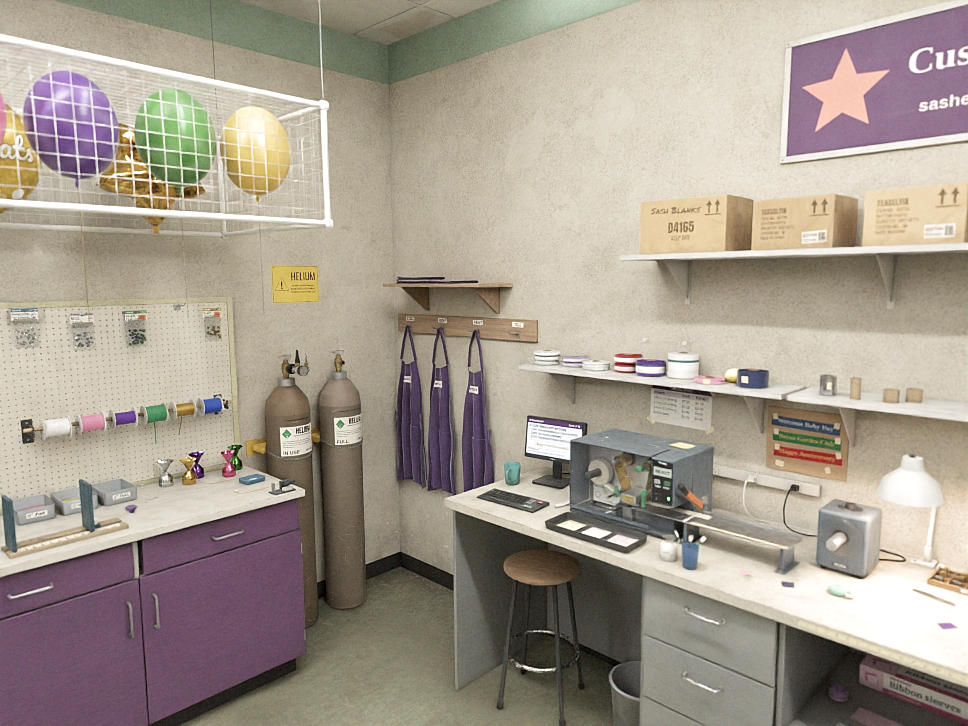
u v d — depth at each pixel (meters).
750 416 2.644
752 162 2.547
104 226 2.969
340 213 3.818
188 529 2.717
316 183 3.694
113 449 3.036
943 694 2.085
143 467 3.134
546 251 3.275
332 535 3.736
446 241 3.764
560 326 3.258
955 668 1.639
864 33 2.244
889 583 2.087
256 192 2.586
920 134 2.162
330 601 3.802
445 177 3.721
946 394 2.187
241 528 2.879
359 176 3.889
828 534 2.160
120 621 2.561
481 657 3.135
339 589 3.767
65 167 2.112
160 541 2.642
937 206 1.943
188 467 3.137
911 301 2.230
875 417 2.337
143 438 3.123
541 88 3.204
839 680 2.272
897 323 2.264
